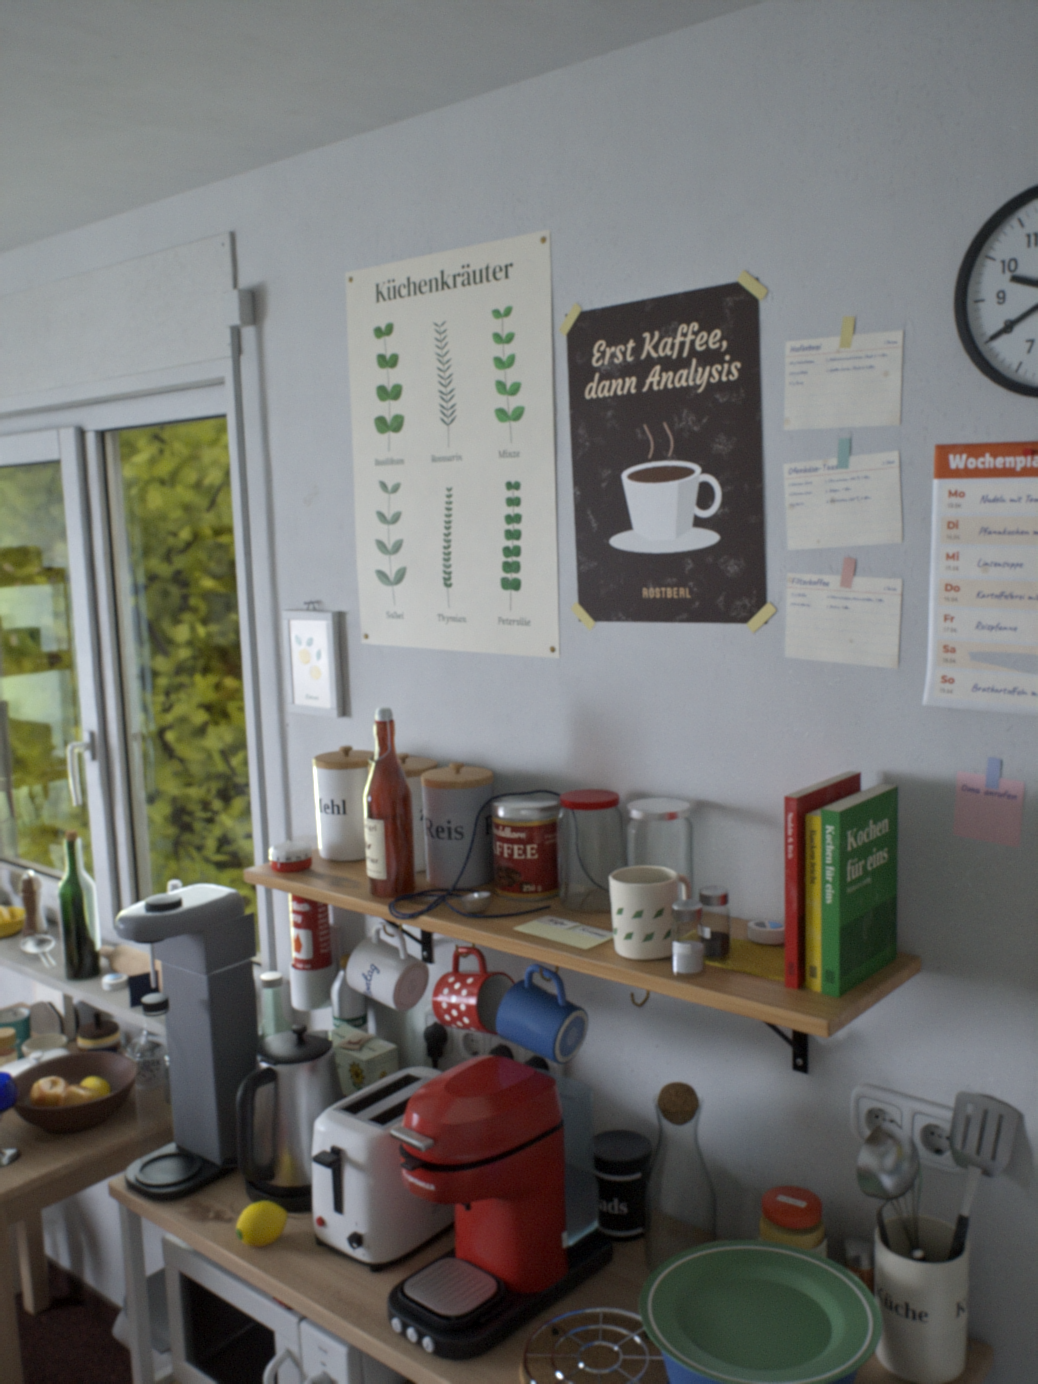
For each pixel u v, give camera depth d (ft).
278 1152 5.976
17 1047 8.639
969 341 4.373
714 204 5.075
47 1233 10.182
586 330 5.563
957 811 4.717
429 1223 5.625
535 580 5.932
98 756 8.996
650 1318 4.435
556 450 5.760
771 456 5.048
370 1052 6.524
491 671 6.196
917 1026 4.935
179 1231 5.899
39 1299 9.781
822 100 4.723
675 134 5.152
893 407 4.687
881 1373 4.720
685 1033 5.687
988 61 4.315
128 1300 6.379
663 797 5.606
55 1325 9.617
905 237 4.581
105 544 8.760
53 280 8.366
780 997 4.524
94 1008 9.209
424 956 6.751
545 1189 5.099
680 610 5.419
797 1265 4.733
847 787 4.805
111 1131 7.645
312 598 7.019
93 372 8.138
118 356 7.929
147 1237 9.119
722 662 5.318
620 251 5.399
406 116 6.074
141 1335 6.385
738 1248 4.844
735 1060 5.525
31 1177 7.130
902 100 4.526
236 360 7.042
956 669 4.654
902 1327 4.647
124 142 6.325
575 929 5.308
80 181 7.009
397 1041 7.009
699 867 5.524
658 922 4.900
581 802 5.485
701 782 5.462
